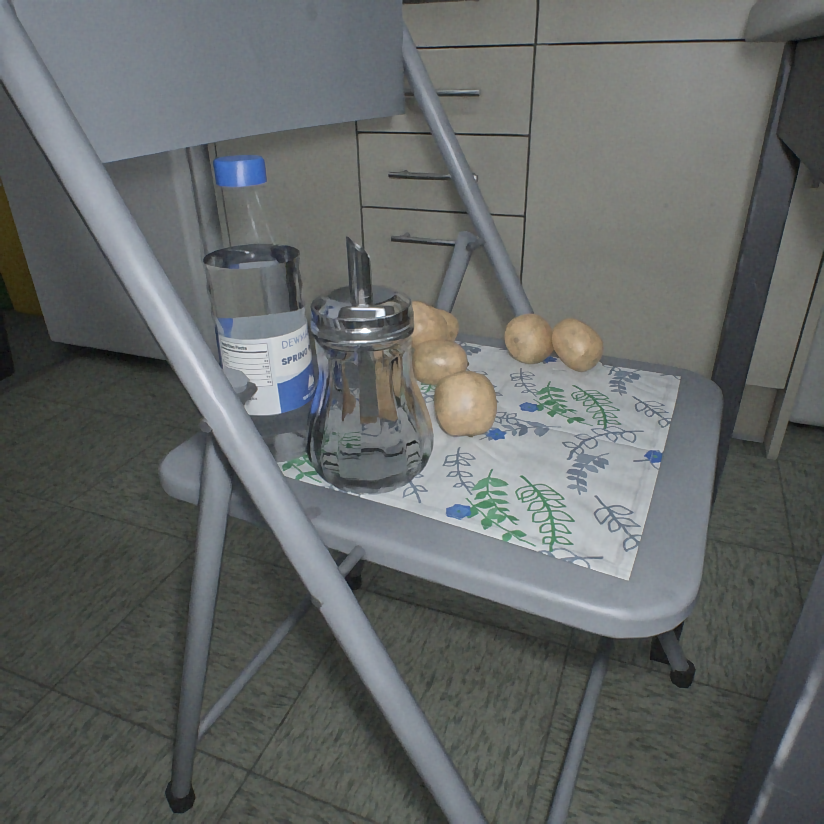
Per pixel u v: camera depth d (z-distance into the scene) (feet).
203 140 1.406
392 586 3.205
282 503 1.138
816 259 3.536
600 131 3.644
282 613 3.059
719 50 3.270
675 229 3.733
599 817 2.205
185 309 1.077
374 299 1.249
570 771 1.758
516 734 2.486
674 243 3.769
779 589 3.134
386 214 4.354
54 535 3.599
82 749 2.459
